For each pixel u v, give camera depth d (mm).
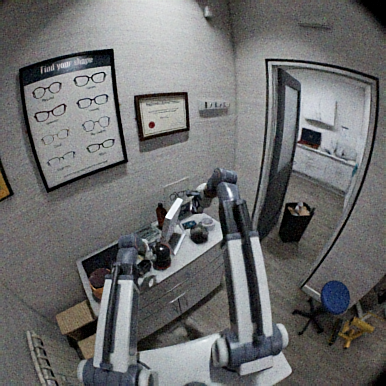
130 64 724
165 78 886
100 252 1046
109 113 789
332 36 380
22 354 369
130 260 494
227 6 774
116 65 684
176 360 356
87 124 743
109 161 908
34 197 701
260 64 970
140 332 1050
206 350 379
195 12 708
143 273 889
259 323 265
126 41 633
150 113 933
